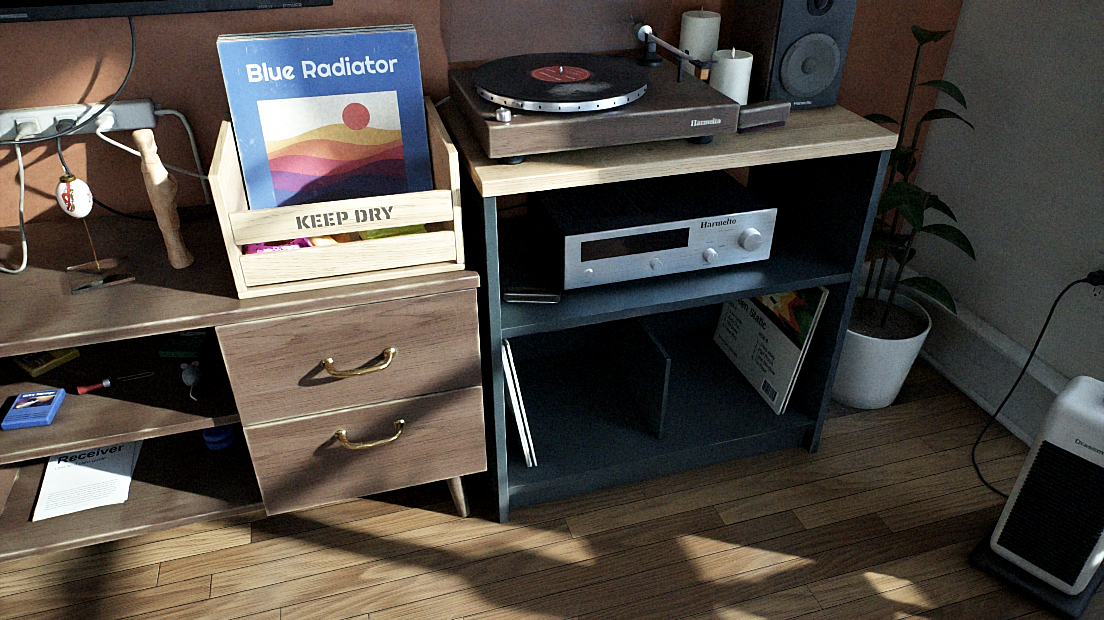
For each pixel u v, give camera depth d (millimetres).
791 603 1391
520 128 1155
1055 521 1321
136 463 1455
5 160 1354
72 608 1380
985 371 1844
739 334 1835
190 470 1440
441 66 1490
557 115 1188
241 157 1280
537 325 1326
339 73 1273
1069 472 1275
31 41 1275
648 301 1387
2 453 1192
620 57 1490
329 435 1313
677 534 1527
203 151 1443
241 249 1174
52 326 1105
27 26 1263
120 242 1330
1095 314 1559
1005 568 1421
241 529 1536
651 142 1294
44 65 1298
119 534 1317
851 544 1506
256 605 1386
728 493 1621
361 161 1335
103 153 1395
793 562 1469
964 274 1876
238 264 1139
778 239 1597
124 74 1339
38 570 1450
